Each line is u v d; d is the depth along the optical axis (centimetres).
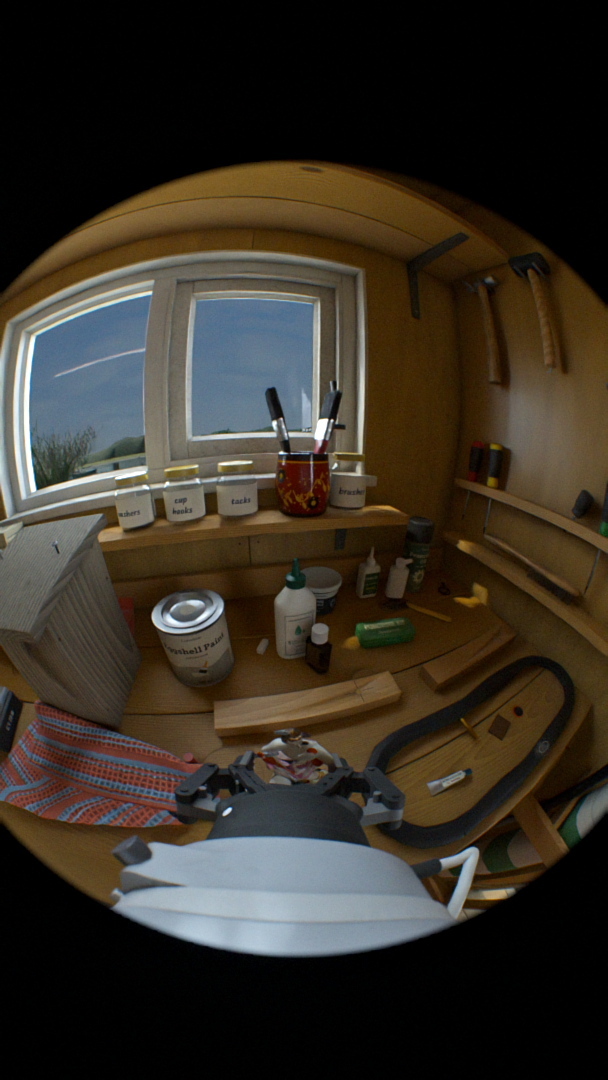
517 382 32.8
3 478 30.9
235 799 10.2
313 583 50.4
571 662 29.2
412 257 27.4
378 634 43.3
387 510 51.4
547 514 31.9
